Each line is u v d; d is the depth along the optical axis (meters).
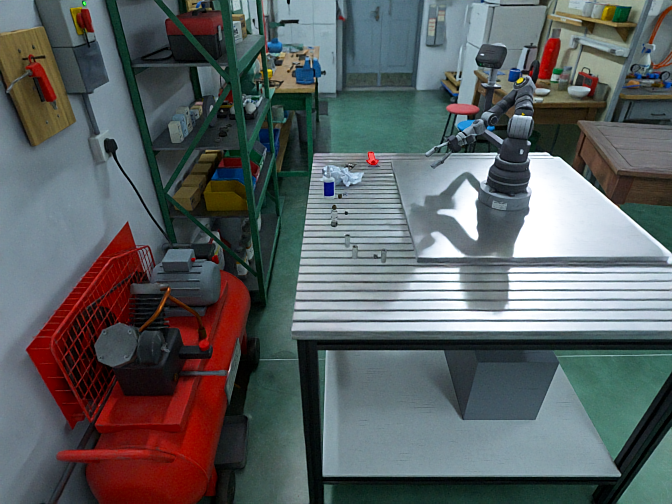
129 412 1.220
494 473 1.330
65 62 1.260
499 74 3.806
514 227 1.322
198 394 1.352
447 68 6.272
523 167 1.359
